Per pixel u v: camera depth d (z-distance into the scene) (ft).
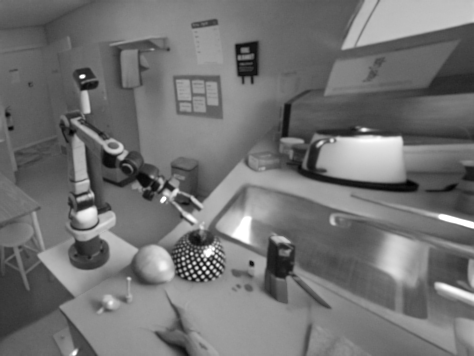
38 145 18.886
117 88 9.419
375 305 1.662
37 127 19.293
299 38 4.505
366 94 3.489
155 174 1.761
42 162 15.107
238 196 2.929
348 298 1.677
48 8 10.496
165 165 9.381
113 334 1.612
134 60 8.011
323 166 2.841
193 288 1.829
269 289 1.665
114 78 9.294
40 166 14.506
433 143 2.915
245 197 3.077
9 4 8.727
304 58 4.515
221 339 1.463
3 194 6.054
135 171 1.807
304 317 1.569
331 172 2.803
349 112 3.347
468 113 2.982
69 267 3.002
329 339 1.467
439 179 2.846
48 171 13.546
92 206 2.977
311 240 2.608
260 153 3.521
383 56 3.437
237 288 1.736
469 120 2.991
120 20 9.238
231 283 1.782
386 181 2.660
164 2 7.154
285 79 4.800
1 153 11.872
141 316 1.710
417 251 2.196
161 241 2.639
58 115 14.778
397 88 3.450
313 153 2.751
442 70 3.851
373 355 1.469
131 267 2.148
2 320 4.614
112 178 10.260
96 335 1.633
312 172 2.940
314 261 2.390
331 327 1.542
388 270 2.345
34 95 18.861
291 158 3.446
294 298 1.658
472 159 2.905
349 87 3.627
